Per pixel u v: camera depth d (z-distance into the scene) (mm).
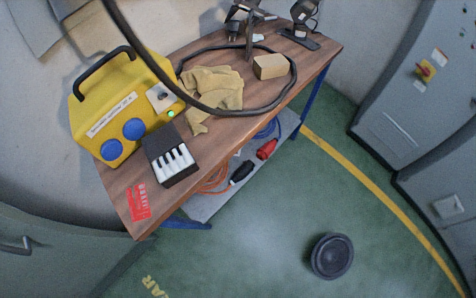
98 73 284
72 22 204
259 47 530
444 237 644
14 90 150
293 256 937
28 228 166
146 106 306
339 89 1595
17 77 144
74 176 480
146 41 443
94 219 693
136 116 300
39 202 342
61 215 472
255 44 529
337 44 594
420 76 538
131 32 136
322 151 1290
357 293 735
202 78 395
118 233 609
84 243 395
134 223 282
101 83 263
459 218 469
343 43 1204
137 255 853
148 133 355
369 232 959
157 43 480
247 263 928
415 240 837
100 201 678
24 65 150
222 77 413
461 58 239
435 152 658
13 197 212
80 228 389
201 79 396
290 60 488
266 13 728
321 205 1092
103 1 90
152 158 301
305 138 1346
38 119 262
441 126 548
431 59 422
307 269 886
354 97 1507
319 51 549
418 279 626
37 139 281
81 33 256
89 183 568
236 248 976
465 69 244
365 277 789
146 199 307
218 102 404
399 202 1037
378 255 856
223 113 367
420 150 771
